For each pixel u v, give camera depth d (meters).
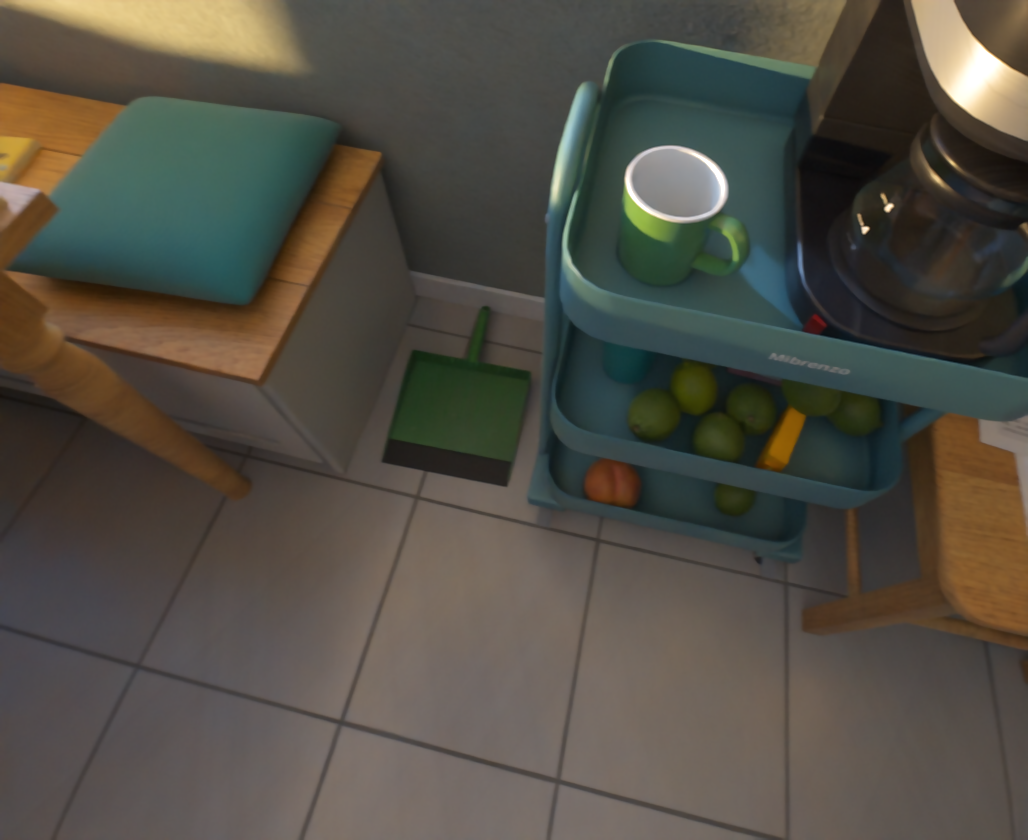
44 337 0.607
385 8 0.765
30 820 0.802
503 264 1.183
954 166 0.387
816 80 0.556
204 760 0.857
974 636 0.783
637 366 0.739
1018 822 0.856
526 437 1.160
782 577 1.035
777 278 0.545
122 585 0.979
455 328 1.290
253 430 0.983
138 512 1.045
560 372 0.758
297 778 0.850
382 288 1.106
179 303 0.775
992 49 0.289
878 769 0.887
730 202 0.597
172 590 0.978
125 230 0.732
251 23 0.828
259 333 0.755
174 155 0.806
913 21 0.365
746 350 0.460
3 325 0.553
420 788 0.851
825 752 0.896
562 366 0.778
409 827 0.826
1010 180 0.374
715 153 0.637
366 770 0.860
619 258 0.544
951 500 0.684
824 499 0.688
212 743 0.868
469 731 0.891
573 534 1.062
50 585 0.974
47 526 1.025
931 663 0.969
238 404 0.876
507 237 1.109
